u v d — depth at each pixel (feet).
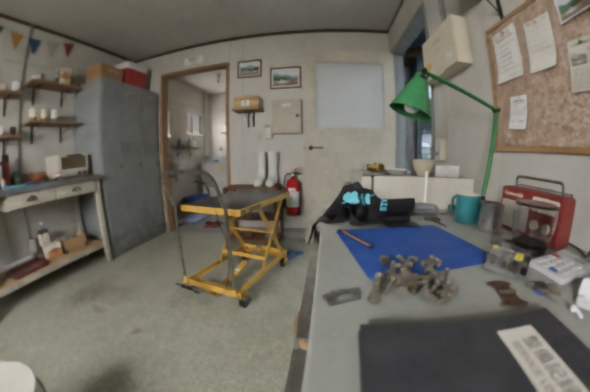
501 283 1.002
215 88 14.313
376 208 2.274
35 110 3.932
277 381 2.820
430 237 1.799
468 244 1.588
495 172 2.598
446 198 2.976
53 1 2.877
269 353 3.376
